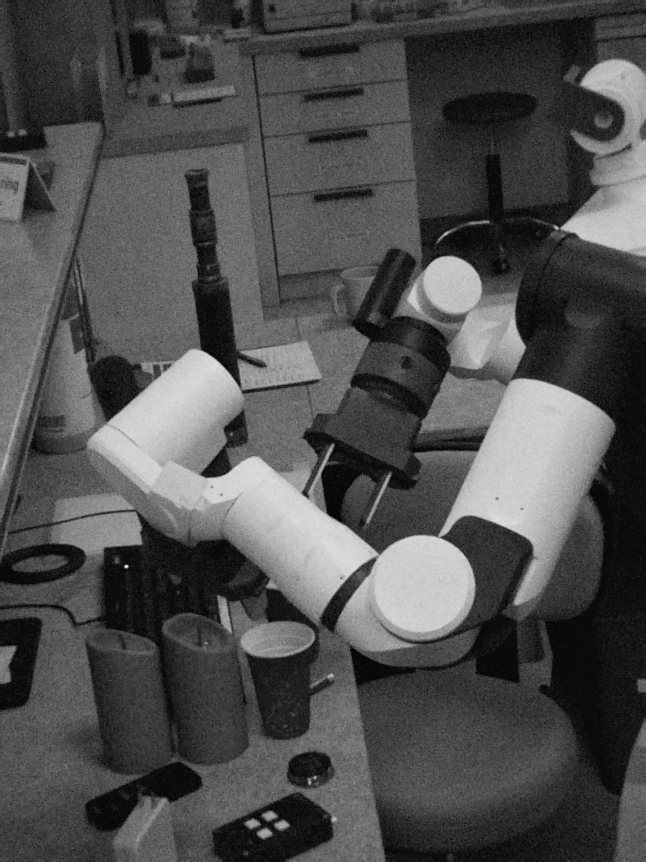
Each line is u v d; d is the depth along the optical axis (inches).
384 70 234.31
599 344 53.76
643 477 62.46
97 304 184.78
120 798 71.87
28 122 188.19
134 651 72.91
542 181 263.51
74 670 83.92
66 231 97.82
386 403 72.69
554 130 260.97
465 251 260.09
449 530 52.22
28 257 93.33
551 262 55.07
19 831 71.52
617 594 127.84
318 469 71.82
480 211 256.88
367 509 71.65
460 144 260.78
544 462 52.87
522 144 261.38
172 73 213.72
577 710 136.22
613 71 62.41
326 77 234.14
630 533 138.46
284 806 69.45
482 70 257.22
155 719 74.22
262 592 63.56
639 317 53.64
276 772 73.72
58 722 79.45
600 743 124.43
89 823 71.55
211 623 75.25
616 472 63.71
